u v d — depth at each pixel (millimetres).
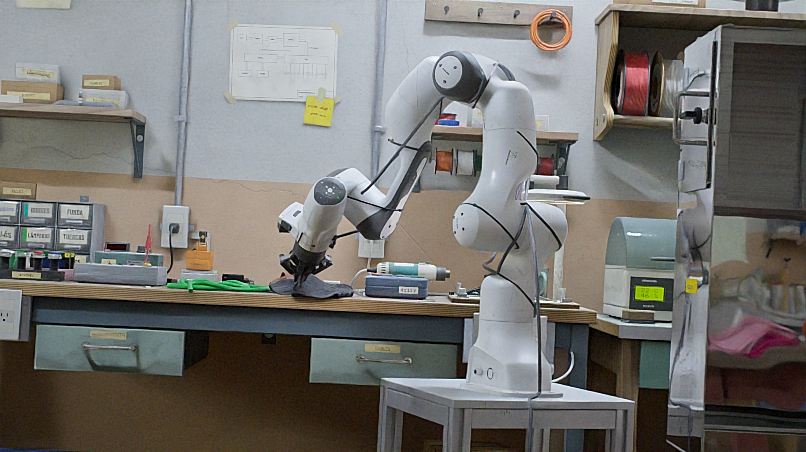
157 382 3809
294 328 3181
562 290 3365
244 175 3825
